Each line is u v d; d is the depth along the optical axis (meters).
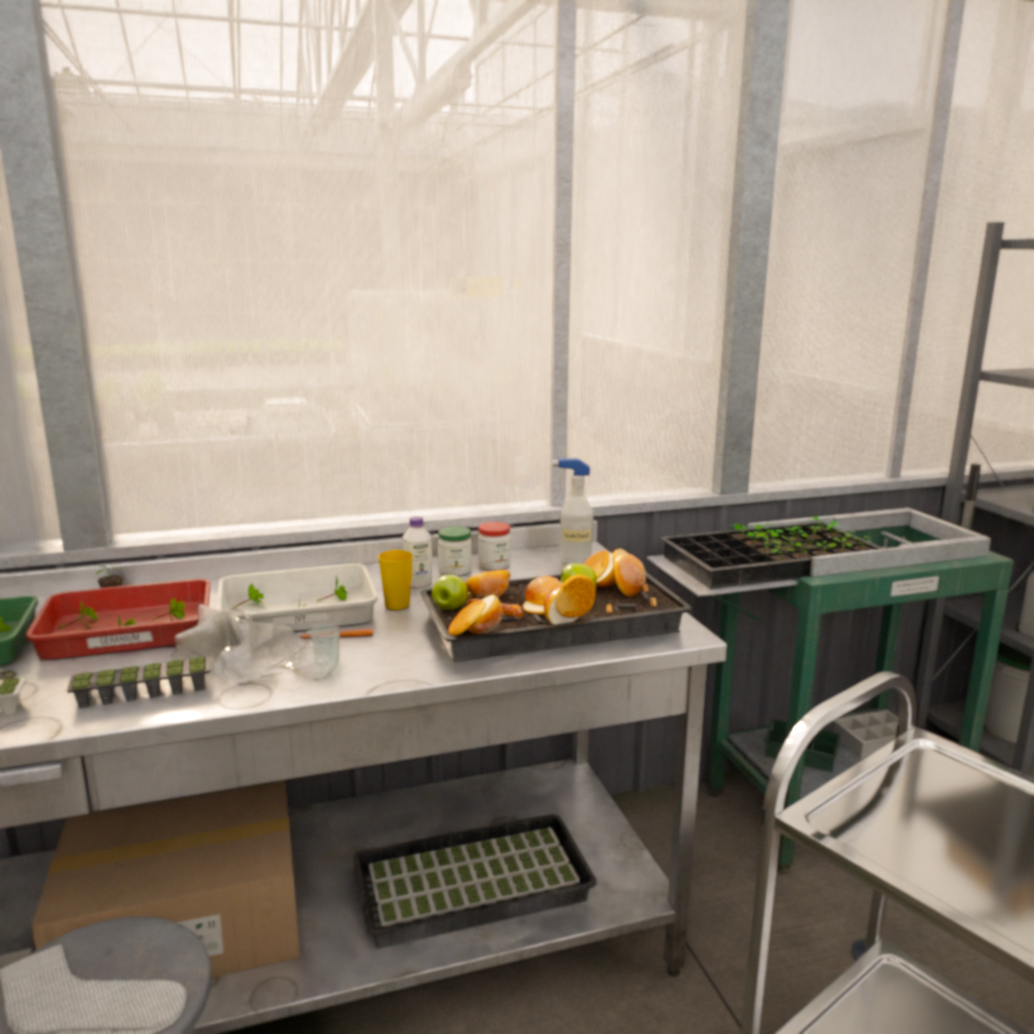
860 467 2.756
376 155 2.065
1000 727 2.848
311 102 1.991
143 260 1.976
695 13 2.201
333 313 2.135
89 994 1.259
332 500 2.265
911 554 2.305
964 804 1.540
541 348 2.323
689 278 2.397
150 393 2.059
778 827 1.487
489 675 1.655
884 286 2.596
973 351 2.663
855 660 2.936
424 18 2.014
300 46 1.953
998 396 2.846
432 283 2.188
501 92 2.111
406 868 2.079
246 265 2.045
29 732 1.448
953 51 2.428
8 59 1.757
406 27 2.008
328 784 2.457
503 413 2.342
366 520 2.303
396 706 1.601
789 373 2.580
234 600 2.005
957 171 2.563
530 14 2.082
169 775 1.546
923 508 2.842
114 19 1.834
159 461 2.108
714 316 2.453
